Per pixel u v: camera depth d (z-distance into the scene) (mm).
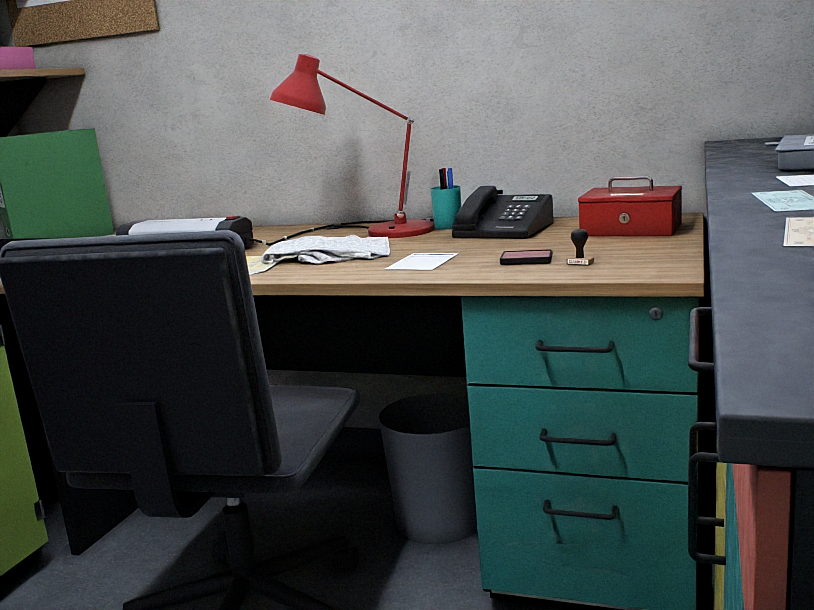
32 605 1891
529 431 1554
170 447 1375
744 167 1416
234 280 1268
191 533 2145
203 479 1446
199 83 2326
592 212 1790
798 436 437
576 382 1496
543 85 2017
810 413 440
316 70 1931
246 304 1282
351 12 2125
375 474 2381
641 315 1423
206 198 2423
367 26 2121
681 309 1397
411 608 1758
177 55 2324
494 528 1638
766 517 460
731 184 1243
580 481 1548
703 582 1757
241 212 2397
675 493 1492
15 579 2004
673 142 1955
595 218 1790
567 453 1541
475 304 1519
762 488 456
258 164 2336
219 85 2307
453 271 1591
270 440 1365
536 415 1540
